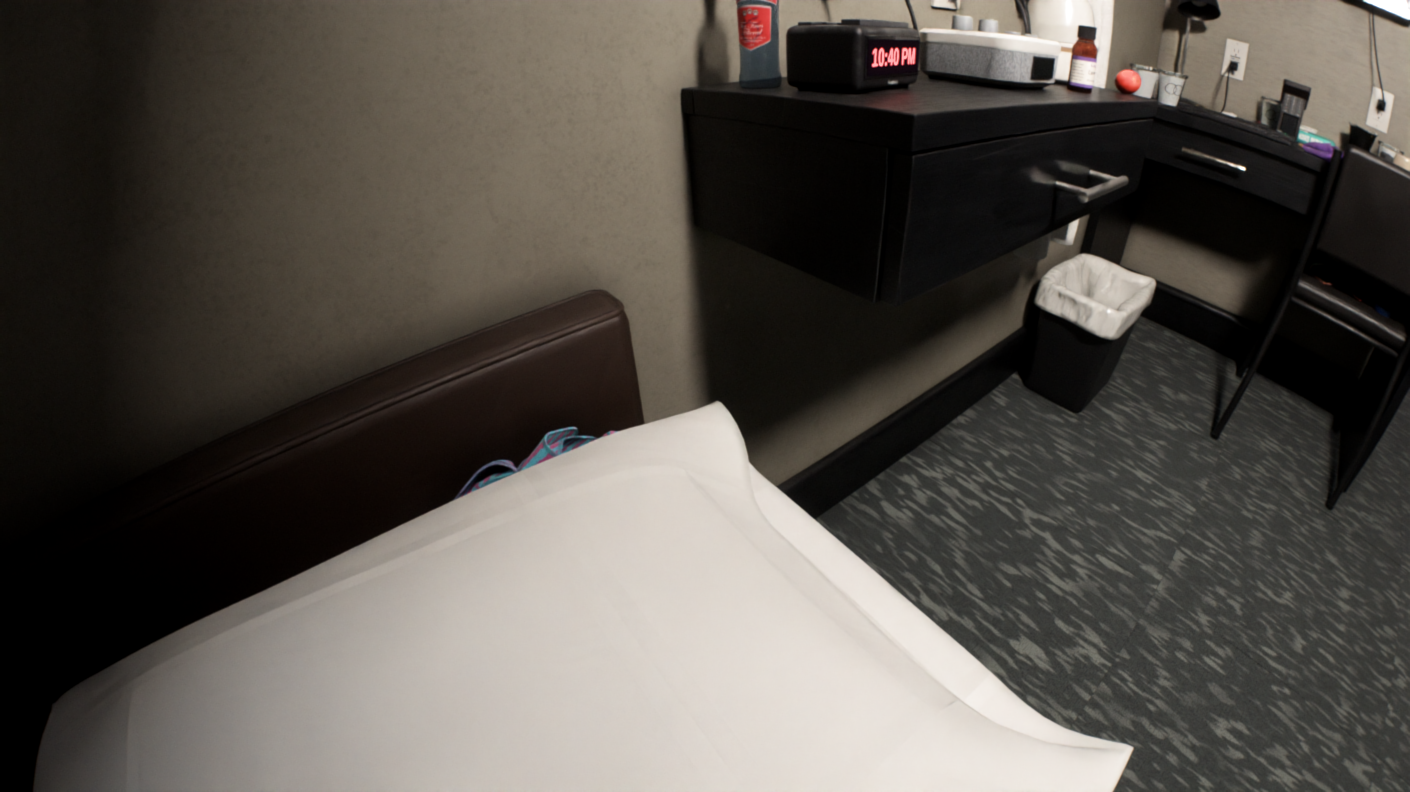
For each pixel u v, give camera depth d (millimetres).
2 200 205
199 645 252
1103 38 762
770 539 436
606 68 457
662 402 697
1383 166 565
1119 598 827
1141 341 1506
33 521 293
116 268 289
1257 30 941
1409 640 528
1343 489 823
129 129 257
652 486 389
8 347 244
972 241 431
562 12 409
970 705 332
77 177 243
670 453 450
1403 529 732
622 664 253
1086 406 1273
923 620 397
